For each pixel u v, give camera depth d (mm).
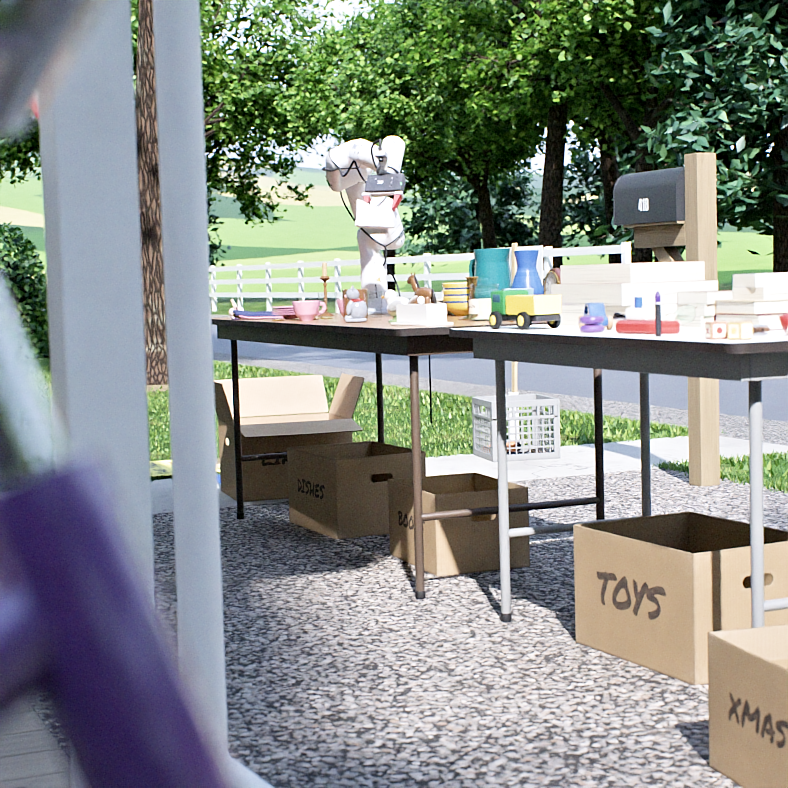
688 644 3236
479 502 4500
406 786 2649
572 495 5988
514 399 7433
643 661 3388
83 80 2032
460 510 4203
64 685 351
